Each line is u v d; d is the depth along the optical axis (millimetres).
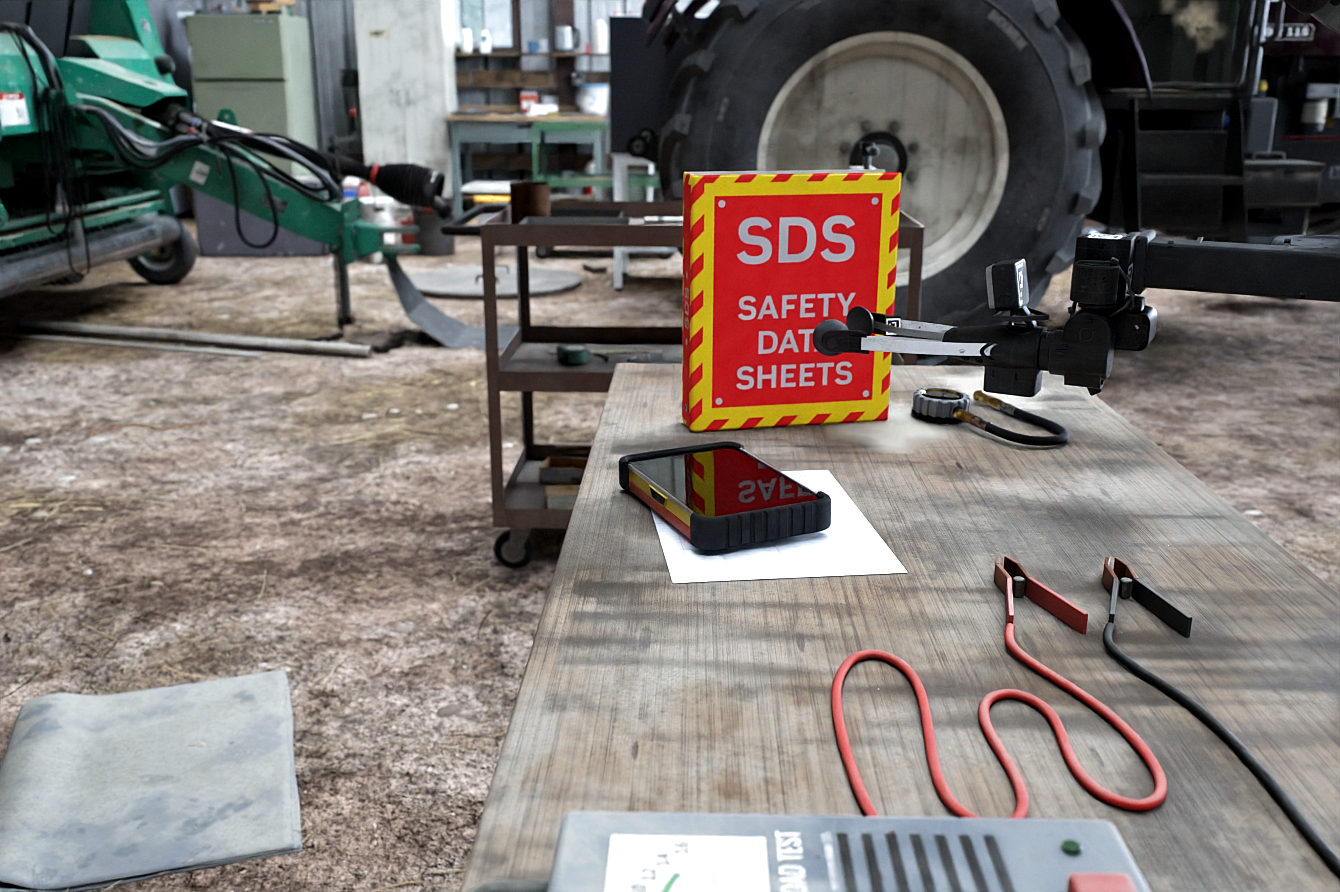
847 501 1266
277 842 1957
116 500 3540
